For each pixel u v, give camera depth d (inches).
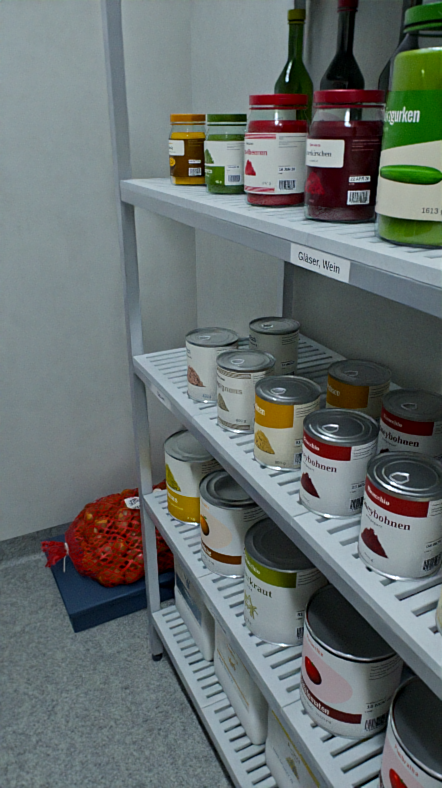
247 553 42.18
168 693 66.85
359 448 30.39
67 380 79.60
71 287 75.12
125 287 51.64
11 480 81.53
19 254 70.91
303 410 34.86
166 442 56.17
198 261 80.48
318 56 50.22
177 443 55.91
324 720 36.90
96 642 73.39
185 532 55.53
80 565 80.16
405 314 46.84
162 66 69.96
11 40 62.52
